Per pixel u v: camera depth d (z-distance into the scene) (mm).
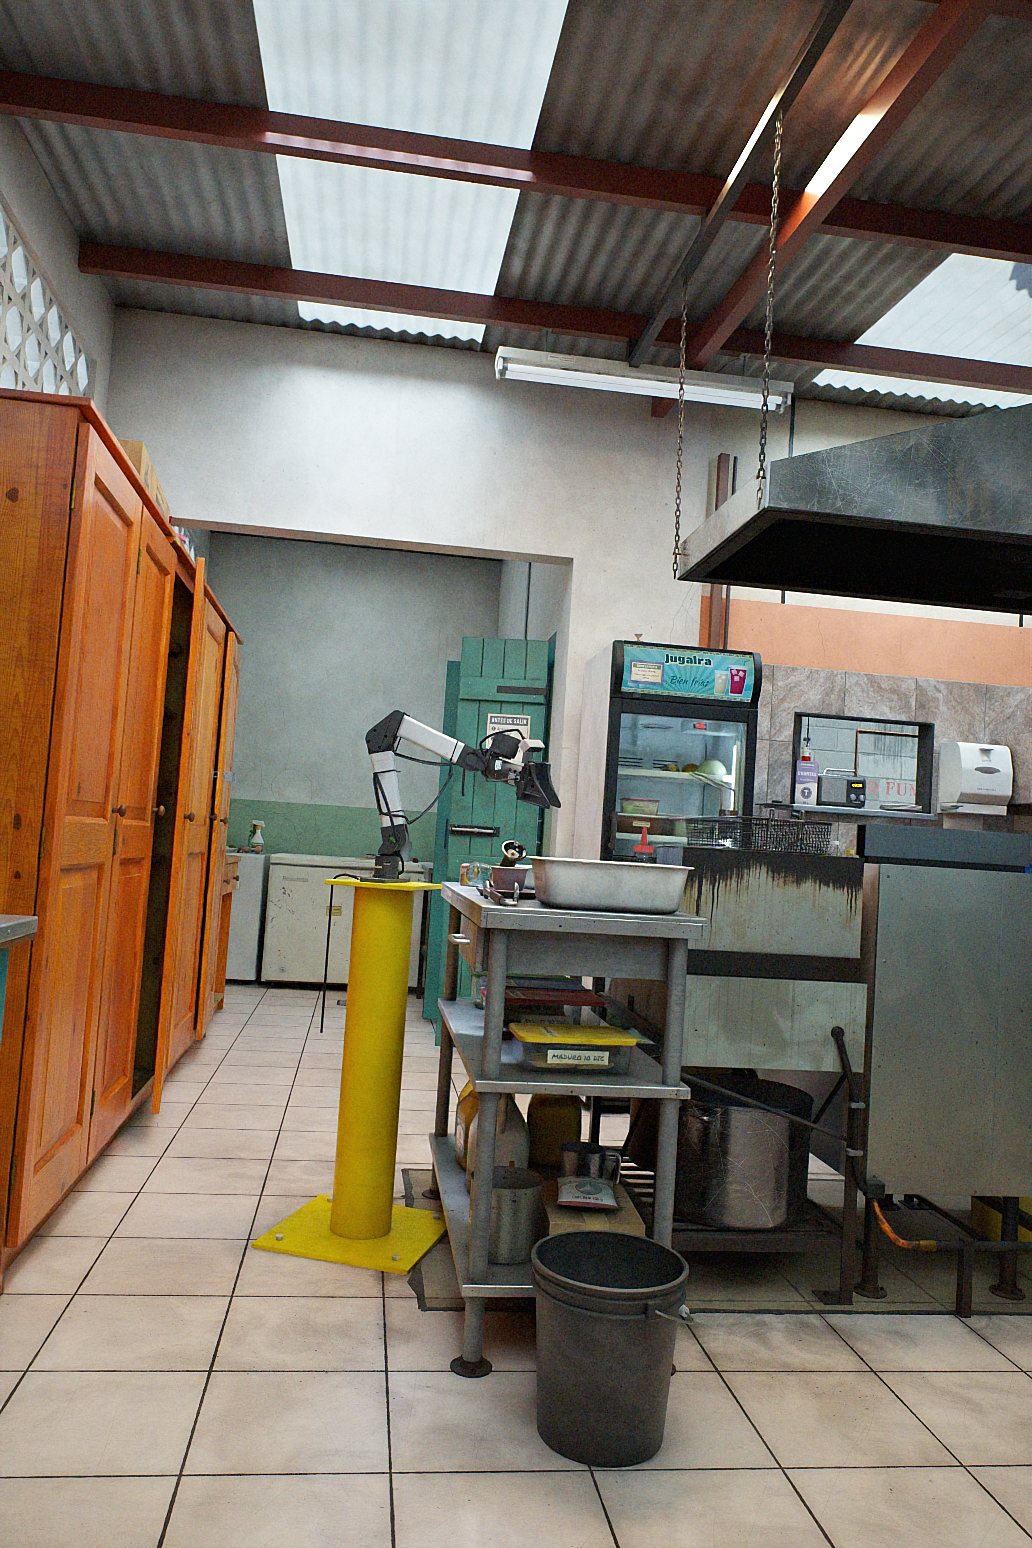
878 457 2778
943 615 5184
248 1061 4683
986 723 5124
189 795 4040
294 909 6890
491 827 5230
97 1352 2050
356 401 4789
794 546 3539
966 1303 2470
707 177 3384
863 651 5065
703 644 4961
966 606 3591
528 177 3306
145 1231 2669
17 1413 1824
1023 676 5169
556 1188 2414
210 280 4155
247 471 4710
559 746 4910
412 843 7717
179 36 2935
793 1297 2523
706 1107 2551
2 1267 2258
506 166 3298
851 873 2557
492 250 3992
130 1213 2784
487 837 5239
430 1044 5342
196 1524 1565
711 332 4093
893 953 2584
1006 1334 2396
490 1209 2097
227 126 3188
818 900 2543
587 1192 2284
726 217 3427
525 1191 2189
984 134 3098
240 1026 5492
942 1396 2093
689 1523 1643
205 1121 3693
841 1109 2704
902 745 9267
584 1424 1781
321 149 3223
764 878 2528
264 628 7647
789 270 3955
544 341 4746
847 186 3041
